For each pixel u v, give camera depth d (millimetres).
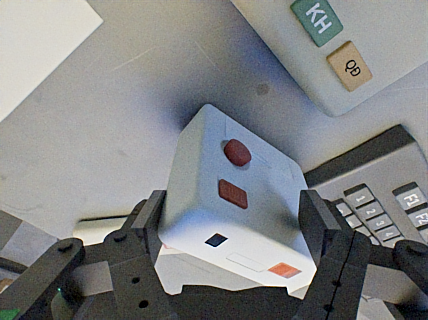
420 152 167
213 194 113
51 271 85
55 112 178
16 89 167
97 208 242
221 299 75
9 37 147
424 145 189
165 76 161
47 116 180
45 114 179
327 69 122
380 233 217
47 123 184
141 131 187
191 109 175
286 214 141
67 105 175
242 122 180
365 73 120
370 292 94
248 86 164
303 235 134
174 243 119
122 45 150
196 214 107
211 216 107
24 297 76
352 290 68
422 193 183
